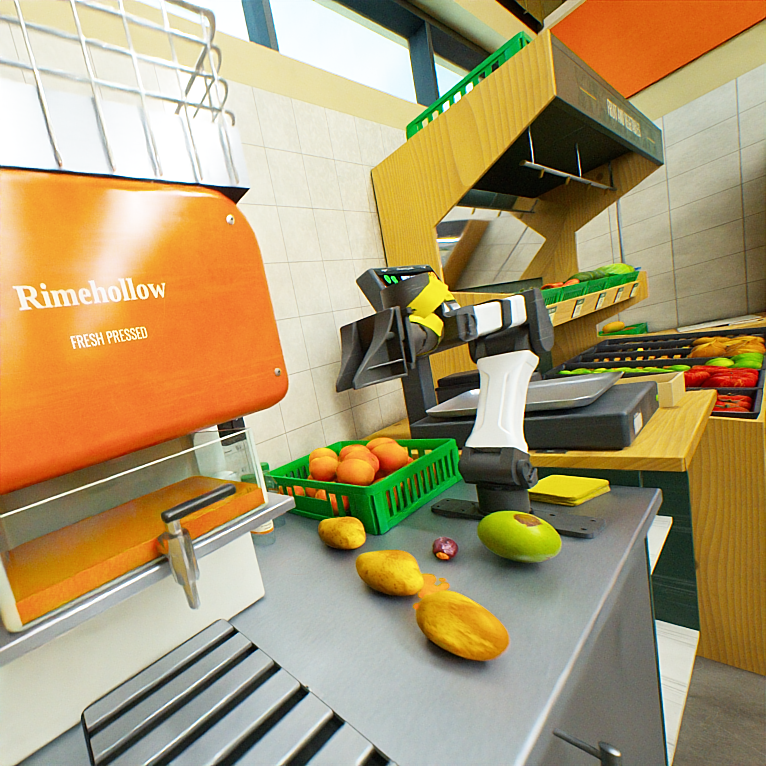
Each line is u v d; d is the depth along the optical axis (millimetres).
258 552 663
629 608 494
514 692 295
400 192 1140
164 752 304
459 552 500
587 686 390
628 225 1971
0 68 637
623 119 1160
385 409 1223
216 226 285
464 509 599
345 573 524
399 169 1124
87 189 232
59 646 372
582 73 928
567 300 1113
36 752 363
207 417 280
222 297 286
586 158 1555
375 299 852
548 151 1379
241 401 295
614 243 2030
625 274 1542
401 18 1509
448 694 308
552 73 808
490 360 559
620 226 1713
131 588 248
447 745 271
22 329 211
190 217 272
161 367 257
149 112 266
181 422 267
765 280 1675
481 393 561
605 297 1366
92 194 234
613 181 1674
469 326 430
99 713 361
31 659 358
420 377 907
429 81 1594
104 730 339
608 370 1299
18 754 351
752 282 1705
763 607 759
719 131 1672
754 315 1650
